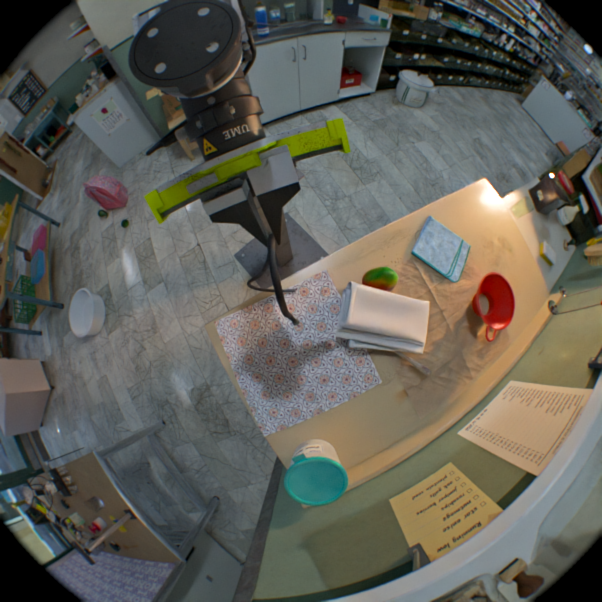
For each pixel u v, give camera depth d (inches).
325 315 22.72
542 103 58.51
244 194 7.09
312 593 6.09
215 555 37.81
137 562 17.65
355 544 10.07
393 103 69.51
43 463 43.63
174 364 54.86
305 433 20.93
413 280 23.19
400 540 8.73
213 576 28.92
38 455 44.08
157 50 2.10
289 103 59.41
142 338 55.95
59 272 59.97
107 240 61.20
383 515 12.04
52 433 48.39
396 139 65.75
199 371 54.62
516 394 14.89
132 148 63.02
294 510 17.22
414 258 23.52
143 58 2.10
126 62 27.64
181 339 55.93
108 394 53.01
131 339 55.88
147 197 6.65
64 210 65.07
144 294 57.93
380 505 13.36
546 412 10.00
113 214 62.83
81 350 55.13
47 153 78.03
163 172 64.78
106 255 60.29
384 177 62.90
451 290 22.97
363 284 21.60
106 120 44.17
